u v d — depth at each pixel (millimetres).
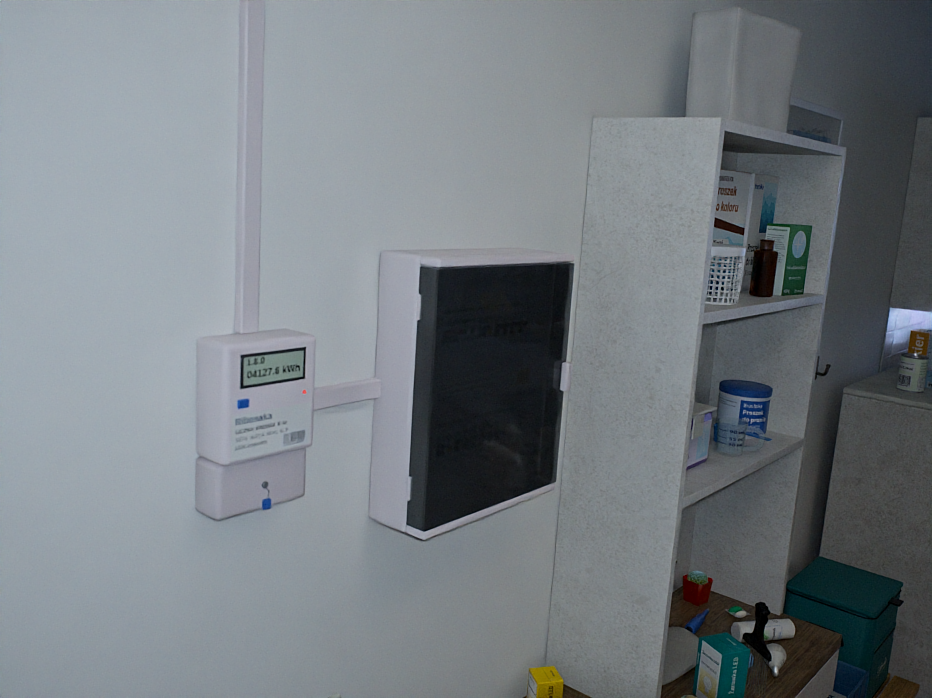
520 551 1504
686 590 1963
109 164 837
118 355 877
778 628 1802
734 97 1495
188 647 1002
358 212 1091
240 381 924
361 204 1093
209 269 941
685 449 1405
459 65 1187
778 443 1802
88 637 903
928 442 2487
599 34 1429
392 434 1145
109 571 909
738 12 1472
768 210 1809
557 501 1570
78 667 900
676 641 1734
